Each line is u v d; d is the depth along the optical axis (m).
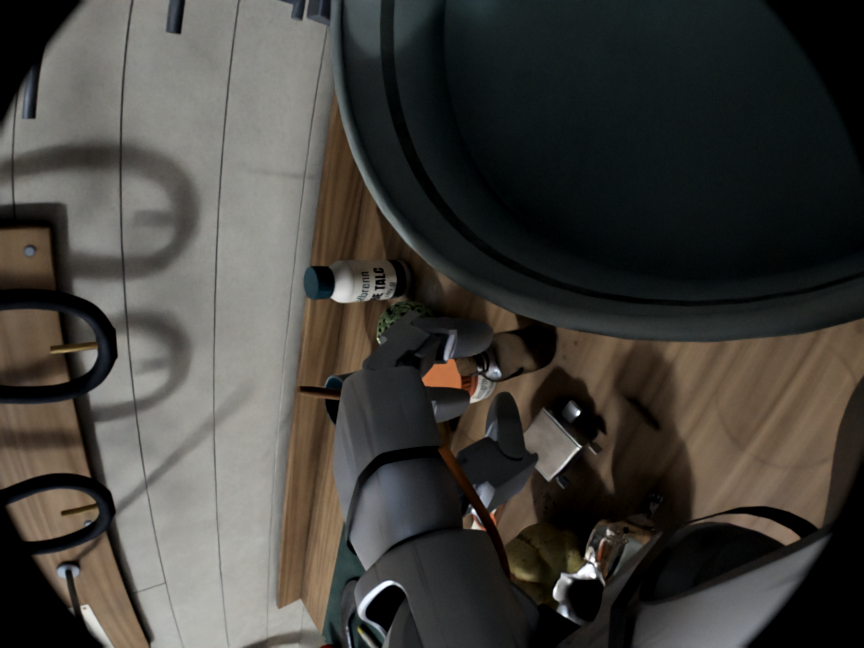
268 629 0.973
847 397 0.199
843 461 0.054
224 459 0.648
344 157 0.521
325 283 0.423
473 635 0.111
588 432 0.329
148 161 0.406
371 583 0.133
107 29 0.325
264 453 0.698
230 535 0.734
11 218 0.340
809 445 0.216
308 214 0.554
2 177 0.319
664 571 0.074
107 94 0.353
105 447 0.507
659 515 0.293
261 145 0.475
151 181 0.417
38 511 0.453
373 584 0.132
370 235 0.557
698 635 0.051
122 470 0.537
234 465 0.667
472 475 0.184
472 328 0.245
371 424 0.164
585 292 0.216
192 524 0.663
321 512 0.775
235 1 0.386
